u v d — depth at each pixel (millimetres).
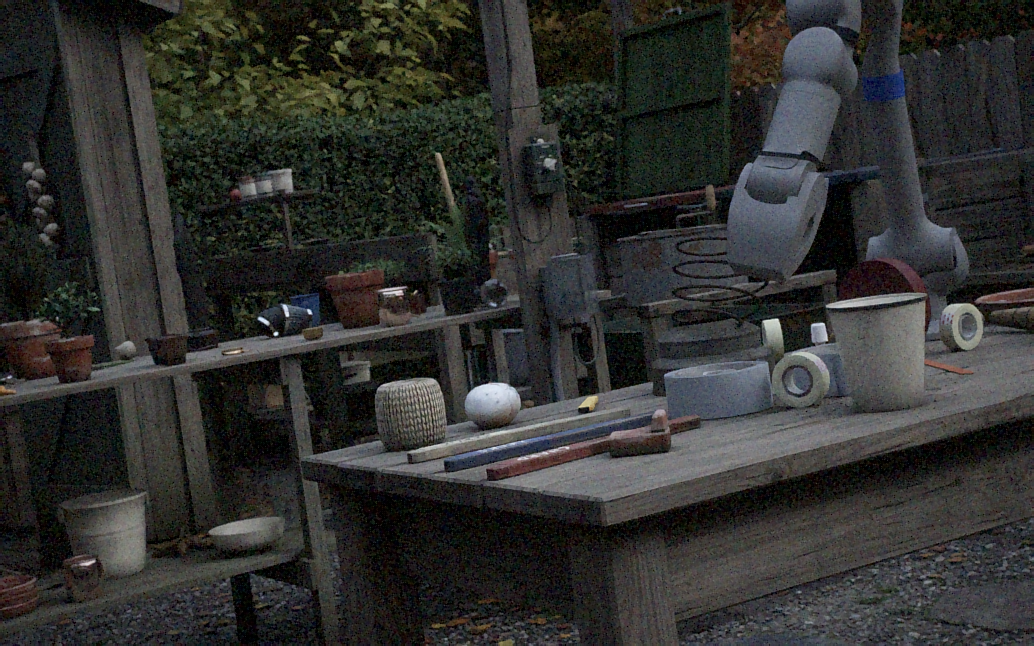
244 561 4146
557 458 1602
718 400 1757
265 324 4494
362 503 1845
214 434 4566
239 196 7934
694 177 9411
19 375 4206
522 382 5944
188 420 6395
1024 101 7825
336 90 11515
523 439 1796
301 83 13424
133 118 6298
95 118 6244
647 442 1588
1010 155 6445
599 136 10318
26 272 4186
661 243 5554
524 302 4398
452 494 1612
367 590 1849
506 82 4310
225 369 4380
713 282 5557
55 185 5676
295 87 12268
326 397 7270
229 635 4730
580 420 1828
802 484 1575
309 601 5022
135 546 4186
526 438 1798
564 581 1578
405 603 1871
